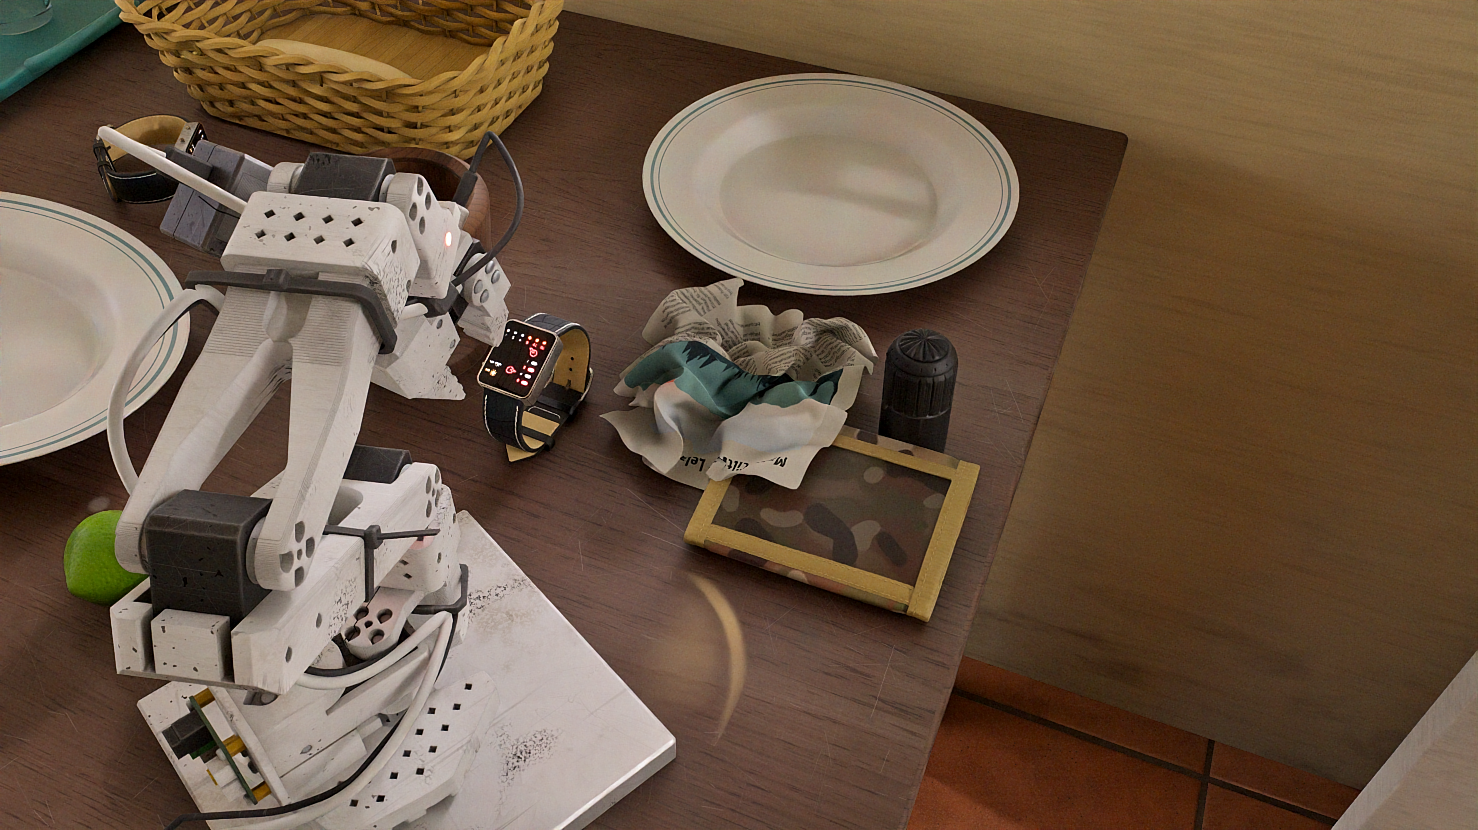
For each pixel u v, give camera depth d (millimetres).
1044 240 818
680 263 797
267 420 696
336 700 480
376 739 523
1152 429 1119
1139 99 910
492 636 577
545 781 527
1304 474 1087
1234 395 1058
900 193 844
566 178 861
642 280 785
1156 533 1206
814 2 958
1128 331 1055
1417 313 940
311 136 875
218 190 462
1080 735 1398
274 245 397
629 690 559
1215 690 1333
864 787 544
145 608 355
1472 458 1009
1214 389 1062
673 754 548
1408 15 800
